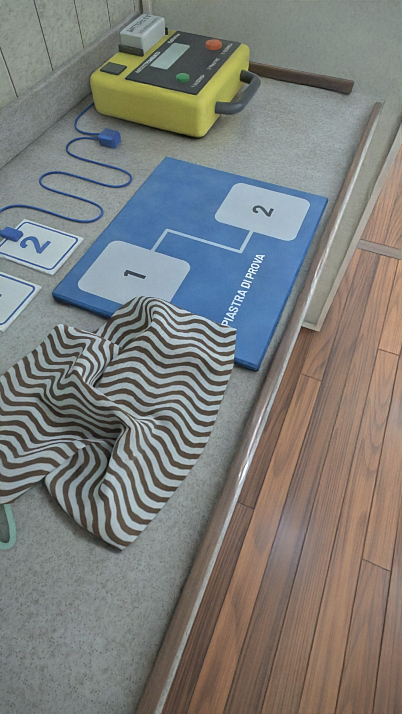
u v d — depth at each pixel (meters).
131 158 0.745
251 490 1.305
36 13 0.708
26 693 0.332
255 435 0.430
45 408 0.466
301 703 1.026
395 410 1.465
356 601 1.144
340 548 1.216
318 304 1.473
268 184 0.683
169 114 0.751
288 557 1.201
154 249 0.595
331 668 1.064
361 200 1.108
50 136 0.782
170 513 0.407
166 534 0.396
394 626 1.114
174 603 0.365
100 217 0.652
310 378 1.535
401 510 1.277
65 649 0.347
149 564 0.382
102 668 0.341
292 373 1.546
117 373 0.468
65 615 0.360
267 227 0.623
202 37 0.845
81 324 0.536
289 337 0.500
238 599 1.143
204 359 0.483
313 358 1.584
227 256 0.588
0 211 0.656
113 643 0.349
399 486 1.317
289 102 0.859
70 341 0.502
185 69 0.768
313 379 1.533
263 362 0.505
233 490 0.398
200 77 0.751
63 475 0.420
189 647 1.084
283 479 1.325
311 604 1.138
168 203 0.654
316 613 1.127
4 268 0.591
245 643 1.089
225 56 0.799
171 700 1.027
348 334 1.649
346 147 0.768
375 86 0.899
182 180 0.687
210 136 0.787
